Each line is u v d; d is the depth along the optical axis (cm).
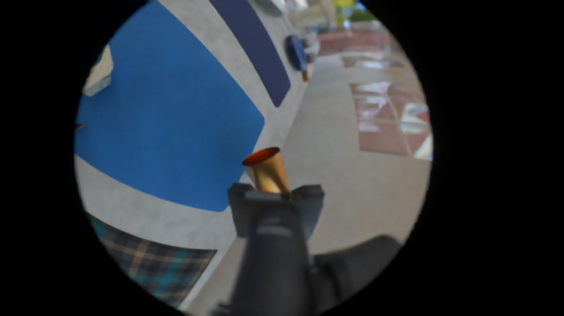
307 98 90.8
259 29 26.2
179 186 16.5
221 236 24.2
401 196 18.8
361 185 33.1
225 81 21.1
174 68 13.3
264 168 17.6
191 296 14.2
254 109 28.6
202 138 19.2
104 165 7.2
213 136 20.9
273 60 33.3
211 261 21.5
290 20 45.8
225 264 38.4
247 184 14.7
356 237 22.7
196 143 18.5
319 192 12.0
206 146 20.0
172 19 9.5
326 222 32.6
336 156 47.2
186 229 17.3
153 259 10.6
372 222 22.1
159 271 10.6
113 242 5.9
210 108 19.7
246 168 19.0
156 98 12.4
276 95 36.1
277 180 18.6
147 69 10.2
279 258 5.2
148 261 9.7
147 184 12.4
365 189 31.1
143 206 11.7
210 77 18.5
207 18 14.3
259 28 26.2
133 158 10.8
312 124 71.0
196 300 22.9
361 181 33.9
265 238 7.2
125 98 8.8
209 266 20.9
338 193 37.1
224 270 36.0
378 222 20.5
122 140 9.4
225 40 19.2
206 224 20.9
